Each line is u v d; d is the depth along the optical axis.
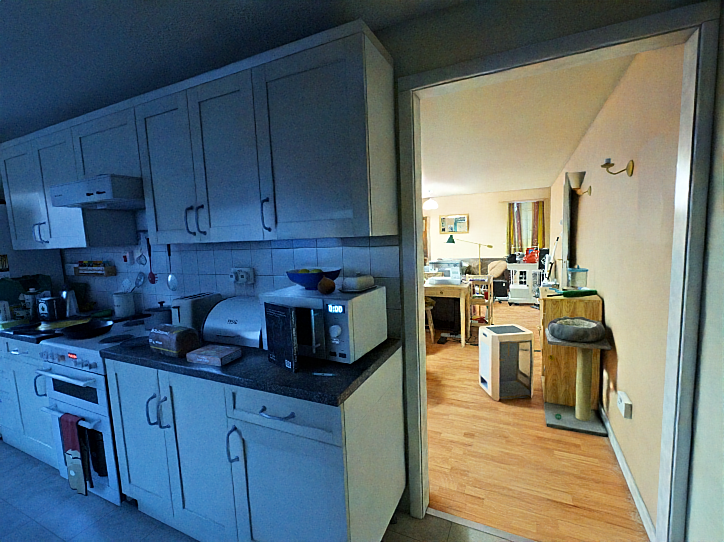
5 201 2.570
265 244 1.892
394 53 1.471
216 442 1.373
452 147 3.665
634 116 1.833
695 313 1.129
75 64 1.670
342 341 1.280
